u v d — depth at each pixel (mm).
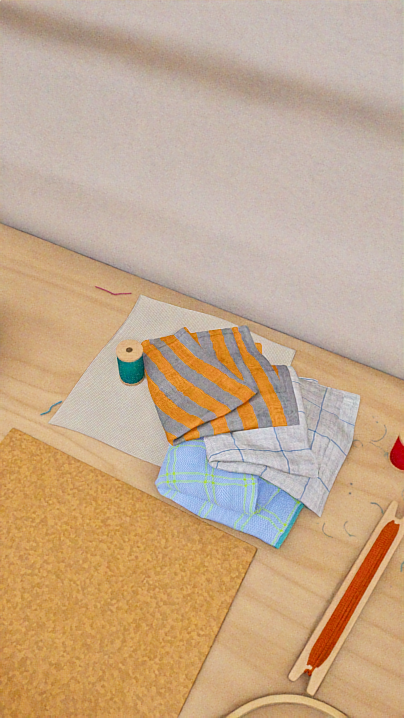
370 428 729
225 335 802
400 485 685
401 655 581
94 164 760
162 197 746
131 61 632
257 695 559
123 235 828
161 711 547
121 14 600
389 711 553
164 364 762
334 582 621
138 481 683
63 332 808
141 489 678
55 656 572
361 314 730
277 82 575
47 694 553
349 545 644
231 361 740
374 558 623
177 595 607
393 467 696
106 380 763
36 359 781
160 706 549
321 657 568
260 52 563
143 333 809
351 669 573
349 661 577
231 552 633
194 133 659
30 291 851
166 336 799
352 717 550
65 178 801
